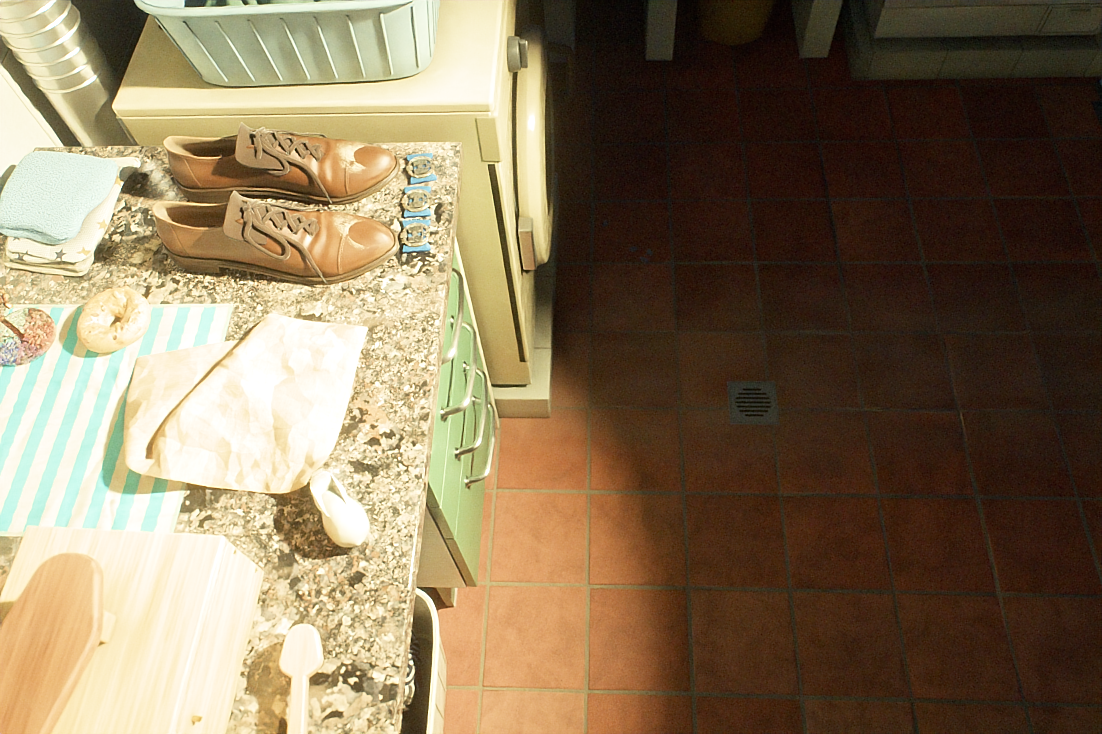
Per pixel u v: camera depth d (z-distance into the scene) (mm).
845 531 1824
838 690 1667
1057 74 2444
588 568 1815
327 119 1233
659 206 2297
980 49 2388
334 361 1022
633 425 1975
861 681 1673
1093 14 2312
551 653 1730
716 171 2346
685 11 2682
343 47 1156
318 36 1137
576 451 1950
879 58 2418
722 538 1831
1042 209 2224
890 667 1683
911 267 2155
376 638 871
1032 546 1788
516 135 1471
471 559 1578
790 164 2345
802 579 1777
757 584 1778
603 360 2065
